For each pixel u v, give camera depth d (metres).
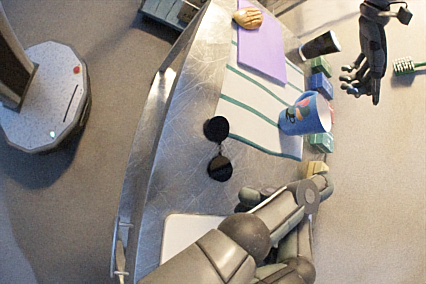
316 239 0.500
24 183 0.567
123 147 0.969
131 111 1.009
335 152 0.551
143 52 1.059
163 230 0.252
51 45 0.520
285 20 0.989
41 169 0.654
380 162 0.403
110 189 0.900
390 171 0.366
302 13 0.863
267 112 0.408
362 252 0.352
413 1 0.257
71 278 0.625
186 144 0.291
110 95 0.934
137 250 0.226
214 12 0.345
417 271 0.167
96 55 0.873
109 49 0.922
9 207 0.459
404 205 0.296
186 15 1.000
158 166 0.262
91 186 0.835
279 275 0.056
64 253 0.649
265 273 0.058
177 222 0.258
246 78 0.378
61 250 0.642
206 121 0.315
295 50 0.526
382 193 0.370
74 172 0.782
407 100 0.347
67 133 0.603
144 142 0.824
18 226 0.477
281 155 0.426
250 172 0.365
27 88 0.456
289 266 0.062
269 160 0.400
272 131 0.412
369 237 0.354
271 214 0.077
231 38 0.366
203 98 0.315
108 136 0.920
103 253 0.806
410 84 0.338
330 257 0.430
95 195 0.842
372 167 0.422
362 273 0.317
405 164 0.328
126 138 0.983
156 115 0.867
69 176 0.761
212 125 0.310
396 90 0.386
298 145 0.473
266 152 0.395
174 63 1.188
